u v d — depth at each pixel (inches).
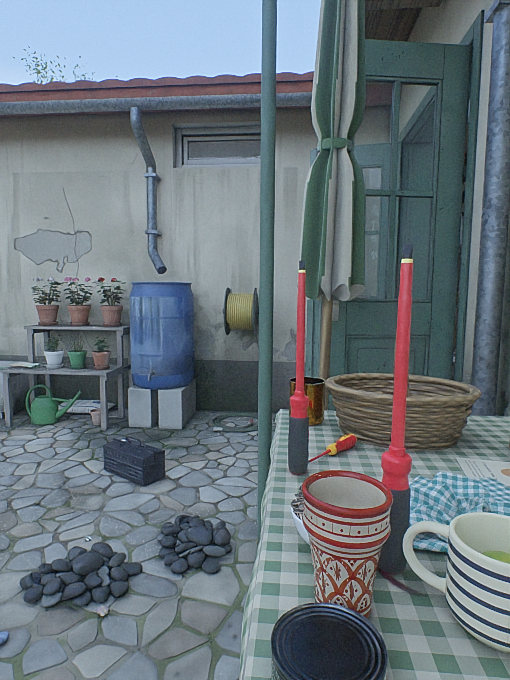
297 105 119.28
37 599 56.57
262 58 46.60
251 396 146.12
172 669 47.01
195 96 119.16
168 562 64.10
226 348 145.19
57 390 152.49
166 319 124.82
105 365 128.43
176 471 98.40
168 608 55.99
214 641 50.99
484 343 55.14
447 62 68.89
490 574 13.46
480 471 27.76
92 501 84.20
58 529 74.53
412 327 73.23
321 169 56.22
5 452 109.40
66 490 89.04
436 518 20.60
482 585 13.66
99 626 53.10
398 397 17.01
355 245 57.40
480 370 55.70
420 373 74.71
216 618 54.37
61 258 147.18
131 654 49.05
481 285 55.04
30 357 139.53
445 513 20.54
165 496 86.54
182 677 46.02
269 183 47.64
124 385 149.95
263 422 50.59
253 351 144.43
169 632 52.09
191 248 142.67
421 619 15.25
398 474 17.02
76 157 143.01
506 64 51.29
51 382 150.58
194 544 67.73
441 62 68.83
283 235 139.43
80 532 73.31
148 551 68.12
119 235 144.47
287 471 27.72
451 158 70.62
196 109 131.66
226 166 142.62
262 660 13.50
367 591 14.77
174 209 141.82
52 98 126.70
